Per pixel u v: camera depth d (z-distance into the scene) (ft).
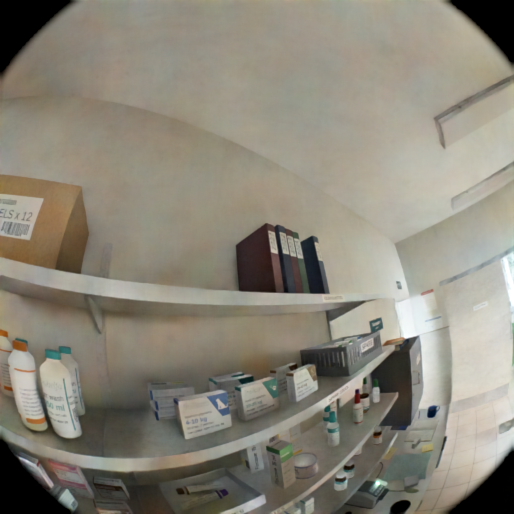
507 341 2.721
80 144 1.361
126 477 0.581
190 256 1.900
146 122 2.065
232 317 1.942
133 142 1.854
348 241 4.493
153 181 1.896
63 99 1.147
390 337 4.485
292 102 2.441
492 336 3.557
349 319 3.317
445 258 6.408
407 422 2.133
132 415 0.875
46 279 0.490
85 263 1.215
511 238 3.343
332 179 4.266
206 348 1.650
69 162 1.249
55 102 1.046
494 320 3.673
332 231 4.094
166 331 1.490
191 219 2.055
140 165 1.841
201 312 1.407
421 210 5.758
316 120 2.772
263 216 2.819
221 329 1.818
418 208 5.623
